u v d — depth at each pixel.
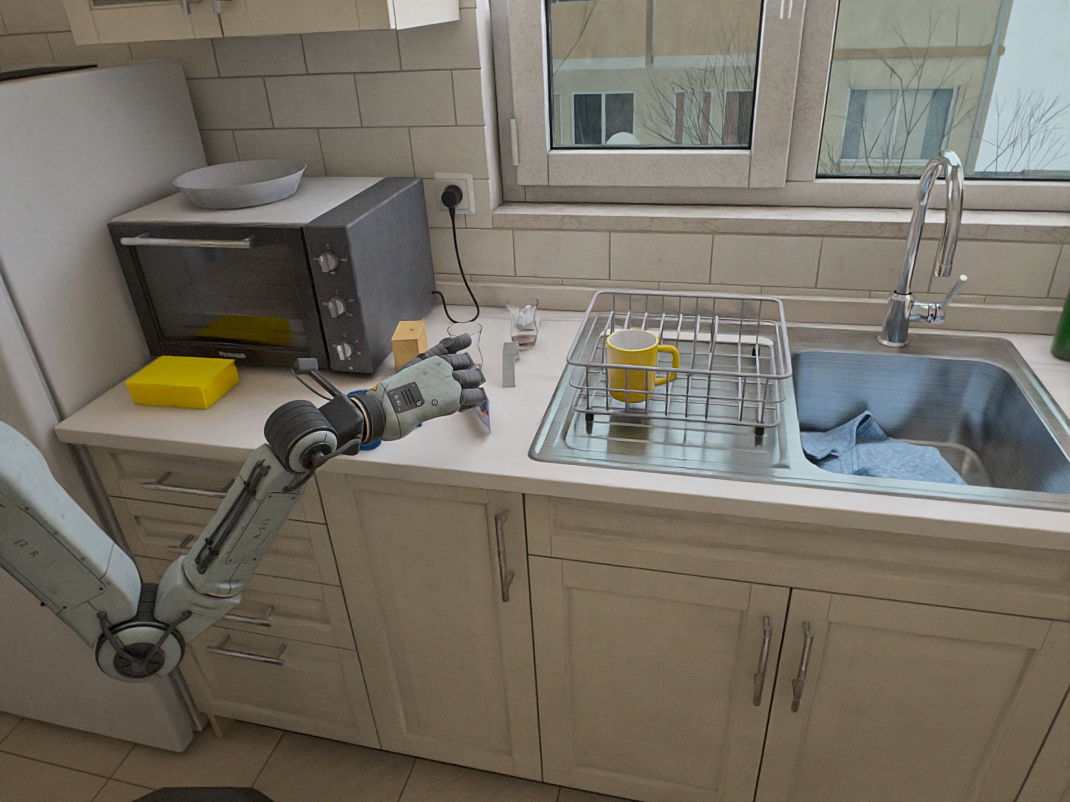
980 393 1.279
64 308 1.237
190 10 1.082
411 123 1.449
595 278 1.518
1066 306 1.326
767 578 1.064
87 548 0.830
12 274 1.138
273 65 1.457
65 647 1.514
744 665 1.160
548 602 1.194
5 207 1.118
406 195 1.374
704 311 1.472
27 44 1.562
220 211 1.285
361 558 1.249
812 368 1.340
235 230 1.212
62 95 1.200
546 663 1.269
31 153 1.154
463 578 1.216
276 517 0.897
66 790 1.601
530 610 1.216
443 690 1.377
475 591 1.226
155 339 1.371
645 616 1.161
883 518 0.923
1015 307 1.330
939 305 1.268
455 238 1.513
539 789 1.557
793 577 1.052
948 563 0.981
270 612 1.362
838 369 1.330
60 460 1.252
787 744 1.226
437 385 0.957
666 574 1.106
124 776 1.625
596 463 1.041
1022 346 1.301
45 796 1.590
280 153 1.548
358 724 1.499
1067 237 1.270
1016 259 1.308
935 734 1.138
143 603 0.908
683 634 1.160
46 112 1.174
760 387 1.225
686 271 1.465
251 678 1.512
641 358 1.101
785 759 1.246
